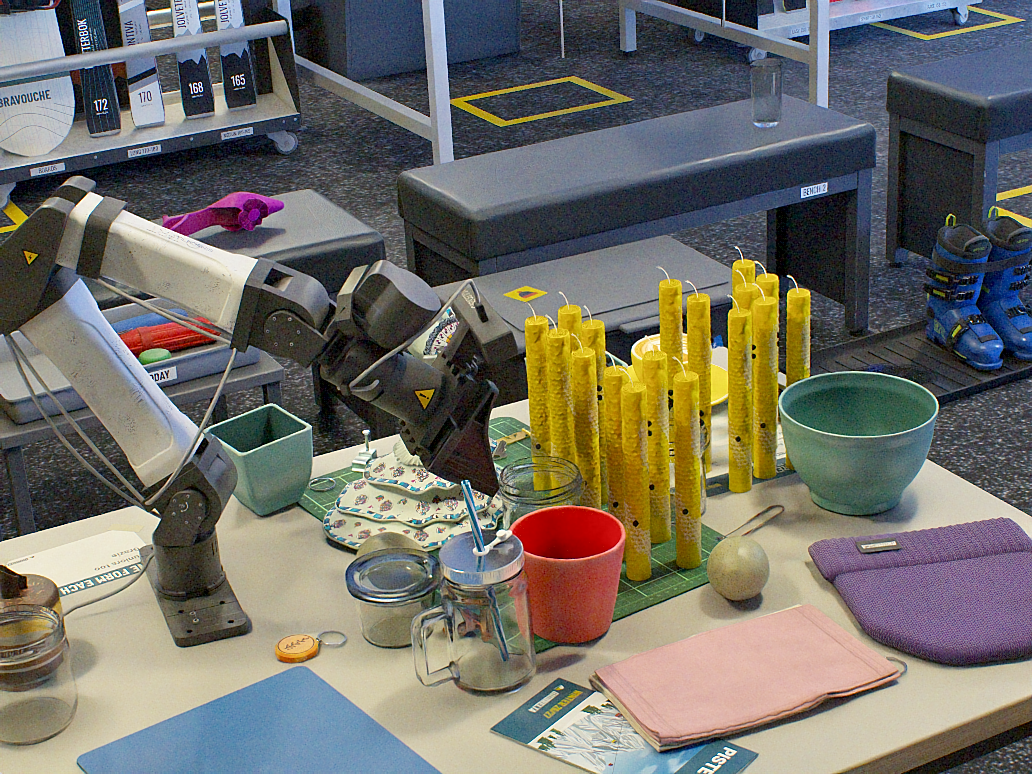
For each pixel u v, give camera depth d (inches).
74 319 68.25
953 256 159.03
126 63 220.92
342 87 225.75
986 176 169.37
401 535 72.40
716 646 67.48
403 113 212.35
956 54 257.83
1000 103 166.97
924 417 77.51
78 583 74.85
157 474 70.23
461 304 70.62
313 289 68.46
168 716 65.83
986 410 153.51
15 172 213.54
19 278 67.03
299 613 71.84
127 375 69.38
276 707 65.78
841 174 161.30
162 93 240.05
